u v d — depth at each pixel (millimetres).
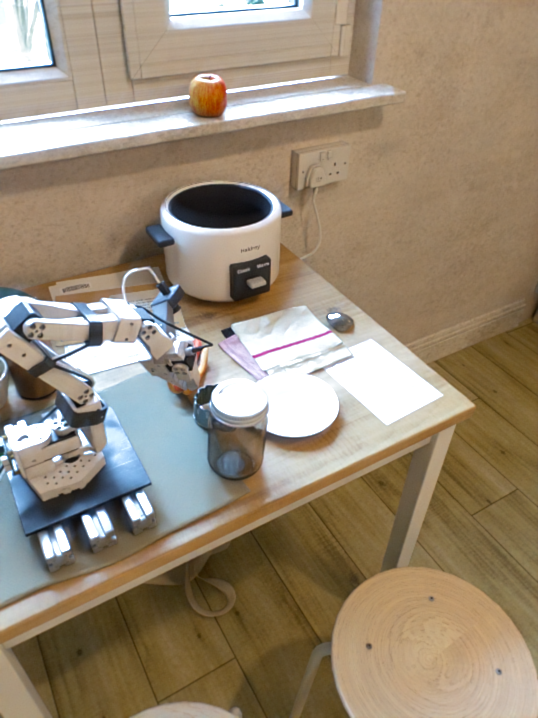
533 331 2328
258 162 1298
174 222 1027
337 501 1669
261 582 1472
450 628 940
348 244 1598
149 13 1076
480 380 2091
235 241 1015
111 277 1185
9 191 1062
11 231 1105
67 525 735
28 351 600
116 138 1028
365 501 1671
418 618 951
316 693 1275
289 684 1288
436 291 1944
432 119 1492
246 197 1164
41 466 720
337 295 1160
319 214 1480
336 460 831
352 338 1053
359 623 942
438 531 1601
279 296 1152
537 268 2200
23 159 967
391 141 1463
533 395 2037
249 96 1236
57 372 637
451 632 935
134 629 1372
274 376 939
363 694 860
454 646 918
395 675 882
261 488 790
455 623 946
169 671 1302
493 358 2190
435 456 992
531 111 1670
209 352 1011
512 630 940
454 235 1819
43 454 706
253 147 1270
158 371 769
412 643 920
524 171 1815
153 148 1155
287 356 988
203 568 1497
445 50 1386
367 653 906
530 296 2298
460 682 877
